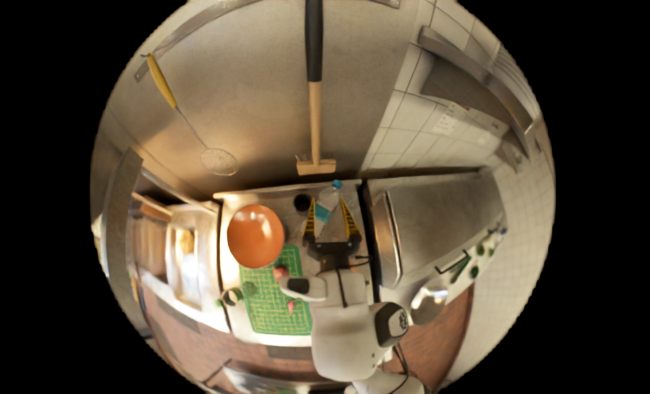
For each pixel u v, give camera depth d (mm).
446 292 353
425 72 209
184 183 546
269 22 106
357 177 768
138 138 167
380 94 299
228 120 313
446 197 451
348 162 612
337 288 150
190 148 353
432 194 455
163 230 494
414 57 177
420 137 469
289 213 610
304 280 164
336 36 156
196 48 88
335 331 106
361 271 513
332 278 162
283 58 194
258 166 554
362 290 155
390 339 96
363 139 476
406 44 148
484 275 775
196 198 747
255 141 419
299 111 342
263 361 685
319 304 141
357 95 306
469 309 747
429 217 417
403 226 406
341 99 317
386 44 161
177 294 368
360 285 160
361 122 399
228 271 484
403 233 397
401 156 602
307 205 619
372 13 92
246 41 132
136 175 136
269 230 553
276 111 328
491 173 791
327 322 120
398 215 422
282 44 162
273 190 556
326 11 98
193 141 332
